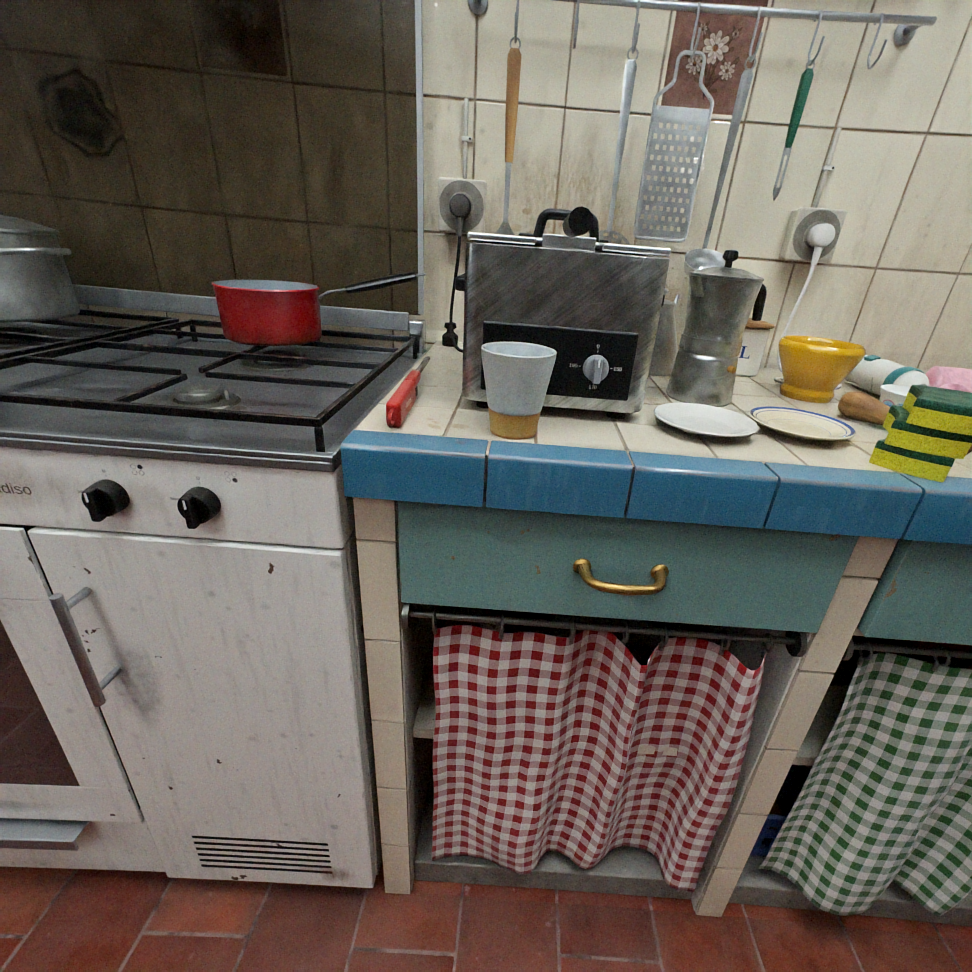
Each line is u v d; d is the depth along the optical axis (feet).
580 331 1.956
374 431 1.845
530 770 2.612
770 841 3.335
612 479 1.752
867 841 2.692
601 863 3.161
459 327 3.430
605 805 2.683
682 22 2.719
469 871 3.119
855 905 2.874
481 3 2.684
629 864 3.168
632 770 2.769
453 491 1.787
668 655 2.355
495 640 2.280
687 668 2.385
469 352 2.033
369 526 1.954
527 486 1.771
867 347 3.425
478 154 2.993
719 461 1.834
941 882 2.915
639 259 1.860
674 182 2.840
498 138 2.956
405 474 1.762
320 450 1.814
